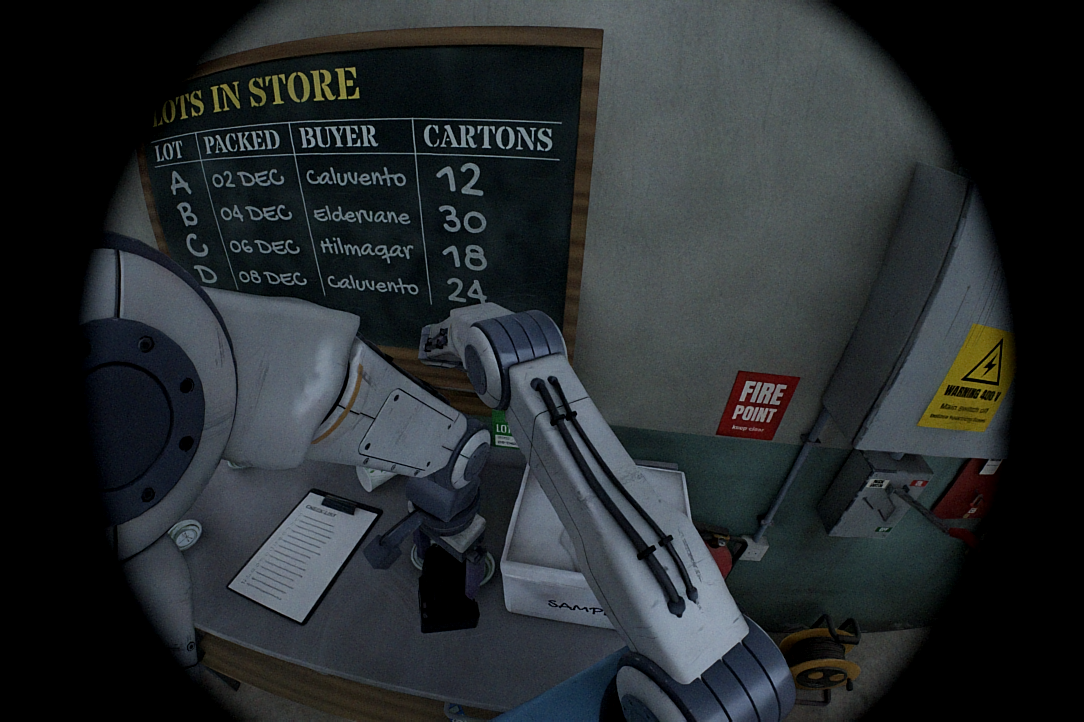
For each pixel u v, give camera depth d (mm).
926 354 672
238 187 818
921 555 1247
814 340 879
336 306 956
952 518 1114
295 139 753
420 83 682
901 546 1227
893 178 678
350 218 834
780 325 872
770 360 921
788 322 865
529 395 356
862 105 623
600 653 761
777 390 954
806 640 1341
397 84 685
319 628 762
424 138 733
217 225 872
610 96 681
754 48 607
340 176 787
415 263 874
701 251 809
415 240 845
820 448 1041
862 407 795
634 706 264
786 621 1542
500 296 892
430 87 684
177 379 97
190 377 100
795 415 994
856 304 821
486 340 377
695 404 1012
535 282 865
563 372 380
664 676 251
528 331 390
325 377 167
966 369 673
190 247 911
